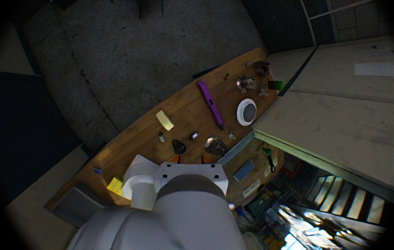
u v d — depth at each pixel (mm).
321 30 631
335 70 337
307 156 226
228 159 436
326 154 167
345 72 274
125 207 58
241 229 1787
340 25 420
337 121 194
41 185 247
